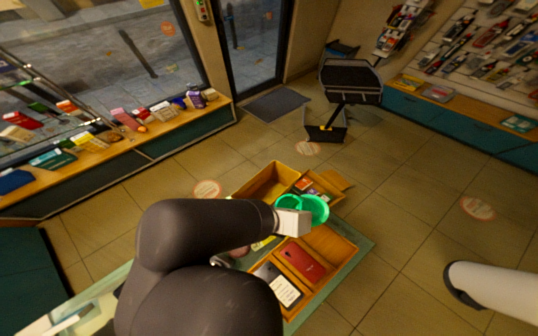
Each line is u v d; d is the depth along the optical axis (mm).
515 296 950
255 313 95
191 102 1599
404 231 1475
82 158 1375
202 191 1688
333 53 2190
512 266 1333
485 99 1762
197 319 88
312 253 598
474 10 1416
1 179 1132
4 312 923
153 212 140
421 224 1504
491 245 1412
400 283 1282
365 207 1589
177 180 1756
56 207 1479
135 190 1702
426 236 1452
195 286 111
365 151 1927
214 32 1405
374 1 1779
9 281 1039
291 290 535
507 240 1431
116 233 1489
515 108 1671
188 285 114
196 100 1568
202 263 154
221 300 96
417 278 1298
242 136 2062
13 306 965
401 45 1699
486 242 1424
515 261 1351
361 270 1328
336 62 1648
